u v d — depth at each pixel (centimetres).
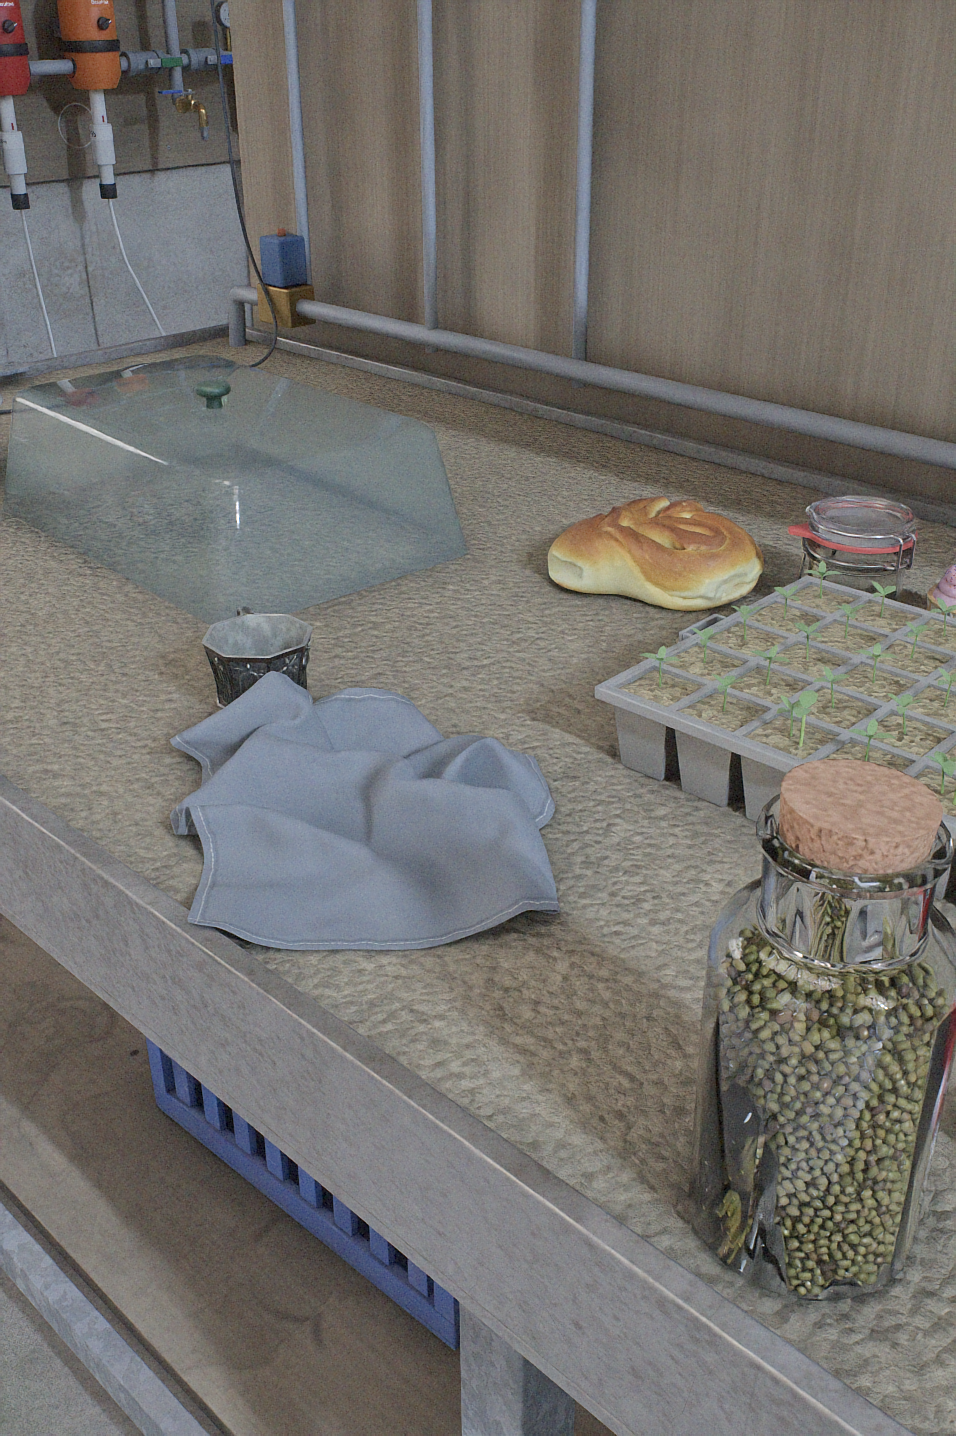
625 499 120.4
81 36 326.6
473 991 62.4
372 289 161.1
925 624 85.0
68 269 361.7
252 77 163.6
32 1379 134.5
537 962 64.1
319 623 97.9
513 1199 51.3
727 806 76.0
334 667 91.5
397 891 67.6
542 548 110.4
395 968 63.9
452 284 151.7
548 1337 52.8
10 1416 131.1
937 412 116.4
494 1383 63.5
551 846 72.7
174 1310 115.1
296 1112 61.8
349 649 94.0
